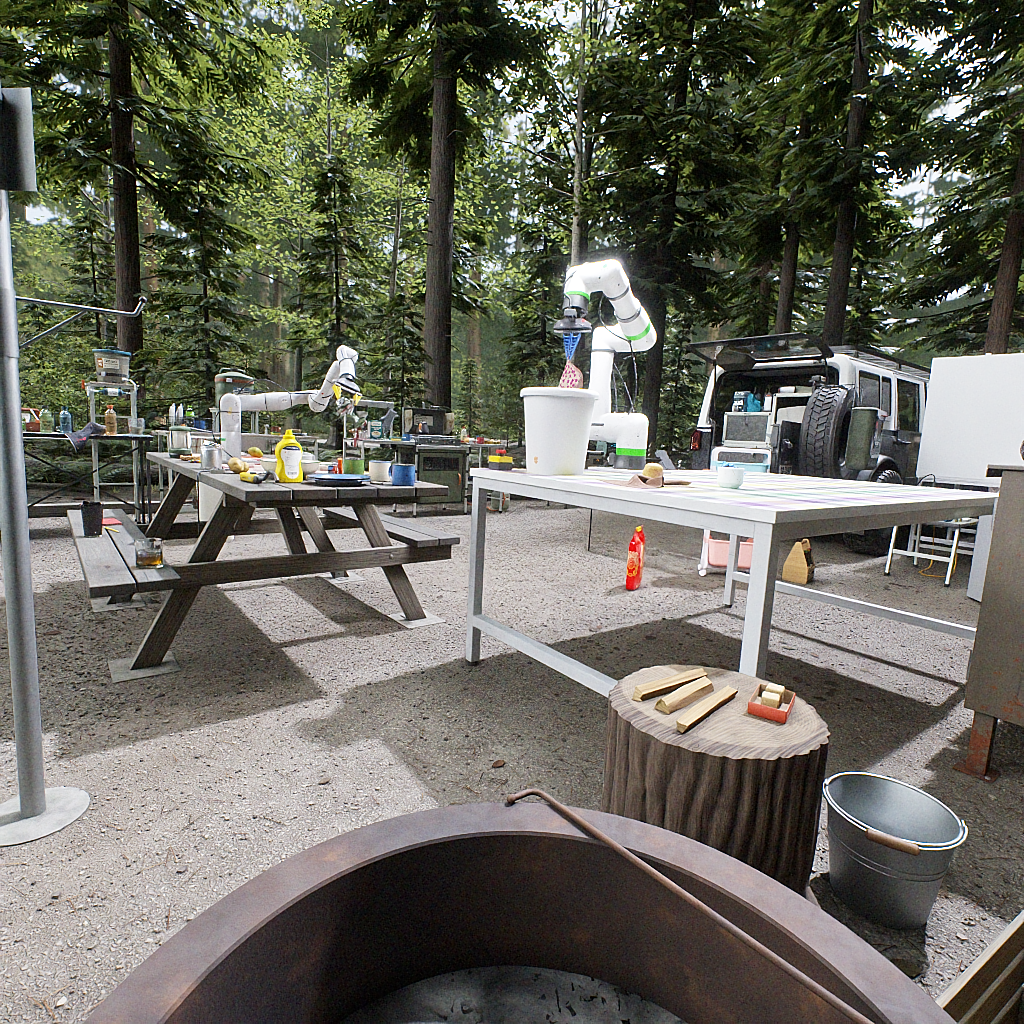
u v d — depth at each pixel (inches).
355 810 58.80
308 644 102.25
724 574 175.48
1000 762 74.54
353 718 77.34
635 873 29.95
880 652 113.55
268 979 25.09
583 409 87.64
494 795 62.40
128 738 69.80
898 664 107.55
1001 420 197.05
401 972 30.21
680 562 189.91
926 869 45.76
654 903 29.67
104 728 71.75
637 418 103.28
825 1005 24.02
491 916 31.40
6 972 40.02
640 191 522.69
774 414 226.09
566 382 90.61
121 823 55.21
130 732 71.15
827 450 170.26
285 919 25.46
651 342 102.81
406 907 29.79
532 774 66.63
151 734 70.94
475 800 61.38
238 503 92.83
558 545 208.32
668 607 137.18
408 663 96.49
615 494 68.30
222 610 118.42
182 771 63.82
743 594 152.83
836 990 23.57
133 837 53.45
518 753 70.88
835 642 118.14
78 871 49.16
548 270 539.59
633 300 94.87
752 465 164.51
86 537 98.69
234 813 57.42
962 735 81.28
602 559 188.35
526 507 315.06
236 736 71.36
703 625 124.85
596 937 31.11
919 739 79.50
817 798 40.25
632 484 73.30
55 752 66.17
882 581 176.95
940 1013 21.99
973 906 50.33
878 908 47.61
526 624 119.53
